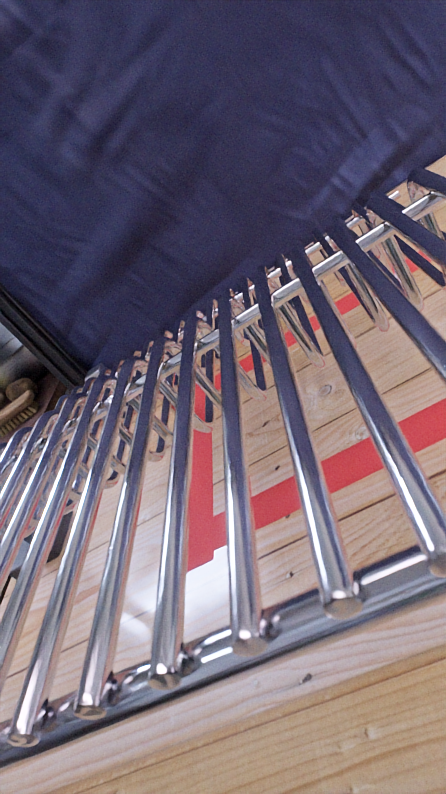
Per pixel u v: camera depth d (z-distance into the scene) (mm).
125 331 747
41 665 78
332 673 242
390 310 94
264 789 222
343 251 126
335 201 657
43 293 710
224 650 65
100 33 553
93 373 749
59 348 742
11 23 543
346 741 217
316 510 67
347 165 635
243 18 550
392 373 379
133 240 676
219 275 704
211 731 257
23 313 710
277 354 105
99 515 485
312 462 75
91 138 606
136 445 114
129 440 192
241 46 563
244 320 145
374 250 311
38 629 409
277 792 218
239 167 629
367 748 210
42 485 136
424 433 317
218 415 490
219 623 304
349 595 56
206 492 409
